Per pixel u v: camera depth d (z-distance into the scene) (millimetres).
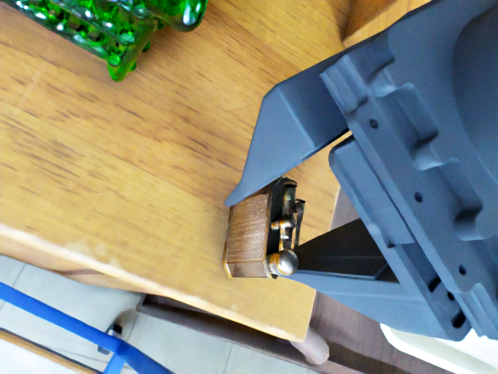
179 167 182
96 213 158
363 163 90
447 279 86
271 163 119
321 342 327
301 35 246
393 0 230
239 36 219
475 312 94
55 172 154
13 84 153
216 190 190
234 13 221
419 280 96
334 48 261
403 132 88
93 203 159
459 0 100
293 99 100
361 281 113
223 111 202
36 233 146
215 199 188
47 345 869
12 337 180
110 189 163
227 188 193
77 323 734
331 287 130
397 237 94
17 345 174
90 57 171
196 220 181
